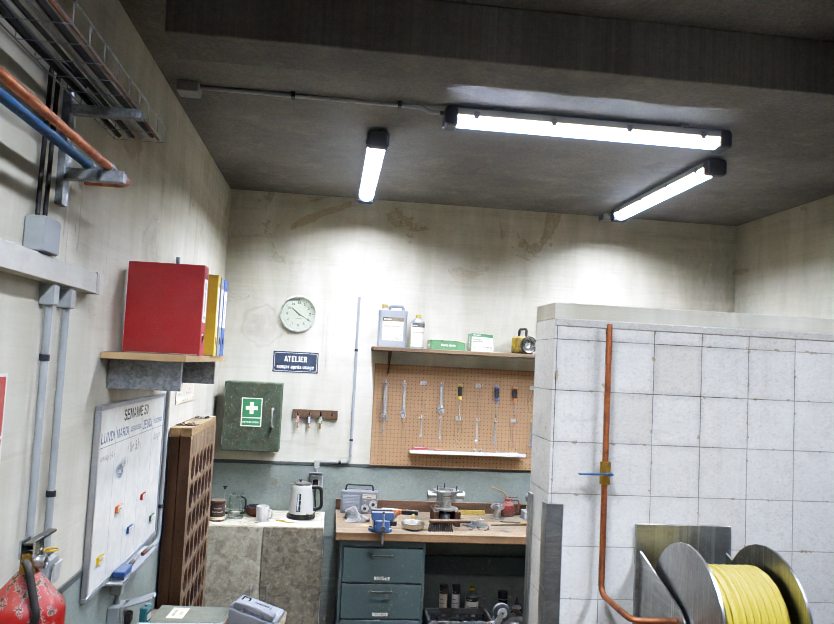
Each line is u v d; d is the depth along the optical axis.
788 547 2.220
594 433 2.175
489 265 5.038
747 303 5.058
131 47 2.471
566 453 2.161
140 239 2.720
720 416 2.221
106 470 2.408
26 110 1.494
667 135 3.173
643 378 2.202
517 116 3.099
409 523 4.409
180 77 2.933
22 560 1.560
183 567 3.349
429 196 4.802
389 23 2.181
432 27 2.195
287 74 2.846
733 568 1.934
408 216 4.996
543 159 3.824
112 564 2.540
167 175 3.083
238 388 4.623
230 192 4.863
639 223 5.177
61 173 1.885
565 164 3.897
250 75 2.875
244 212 4.874
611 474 2.100
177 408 3.559
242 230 4.866
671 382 2.211
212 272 4.338
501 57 2.213
